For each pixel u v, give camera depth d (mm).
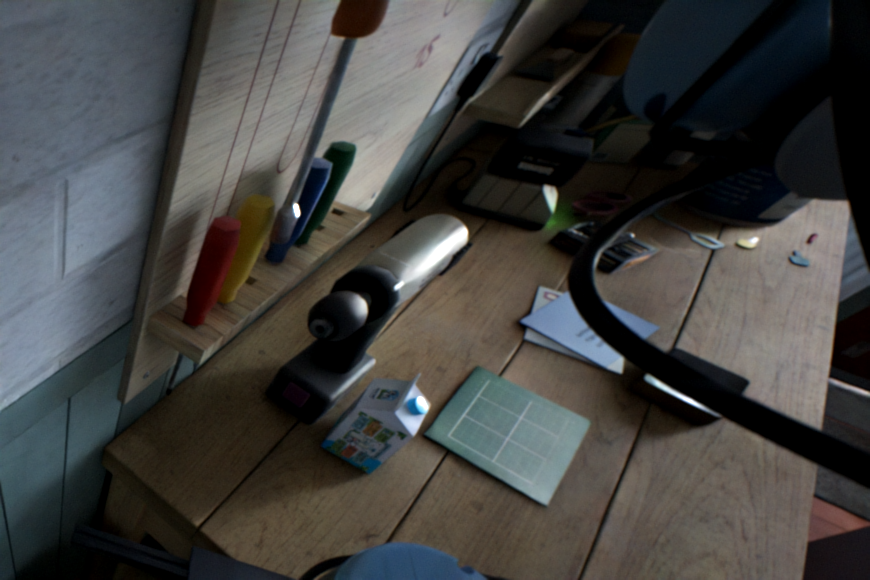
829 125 130
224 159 330
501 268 771
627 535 487
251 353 670
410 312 712
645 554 474
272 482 540
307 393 555
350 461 548
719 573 460
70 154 244
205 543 512
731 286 724
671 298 712
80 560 934
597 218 852
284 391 580
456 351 658
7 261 260
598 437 562
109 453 575
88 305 350
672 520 495
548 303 706
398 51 429
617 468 536
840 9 114
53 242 278
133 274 369
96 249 313
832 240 788
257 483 540
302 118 376
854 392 1662
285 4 270
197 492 535
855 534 995
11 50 187
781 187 771
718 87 145
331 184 406
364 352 560
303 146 412
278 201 451
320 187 378
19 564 648
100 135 250
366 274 414
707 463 536
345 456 549
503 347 660
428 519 505
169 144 293
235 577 449
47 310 317
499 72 787
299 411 582
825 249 773
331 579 274
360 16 241
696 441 554
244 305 411
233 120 307
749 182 790
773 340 651
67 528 707
